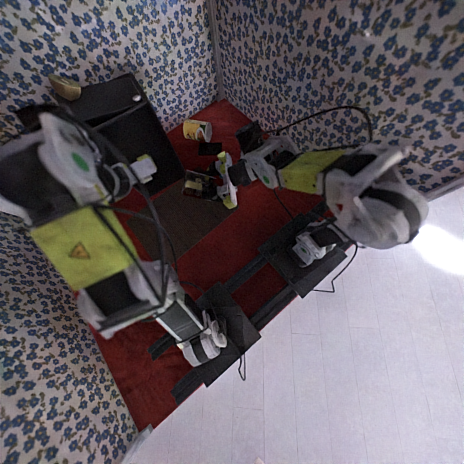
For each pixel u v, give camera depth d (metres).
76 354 0.494
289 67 0.501
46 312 0.503
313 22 0.393
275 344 1.259
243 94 0.724
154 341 0.557
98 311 0.200
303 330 1.271
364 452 1.059
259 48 0.536
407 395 1.121
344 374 1.178
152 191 0.691
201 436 1.140
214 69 0.732
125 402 0.516
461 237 1.375
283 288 0.545
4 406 0.328
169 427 1.166
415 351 1.185
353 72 0.394
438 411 1.088
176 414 1.184
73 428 0.386
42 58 0.438
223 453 1.107
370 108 0.412
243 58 0.608
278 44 0.484
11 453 0.301
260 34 0.506
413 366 1.162
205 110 0.831
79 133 0.204
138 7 0.477
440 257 1.344
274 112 0.654
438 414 1.084
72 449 0.364
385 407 1.112
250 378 1.211
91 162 0.206
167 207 0.690
